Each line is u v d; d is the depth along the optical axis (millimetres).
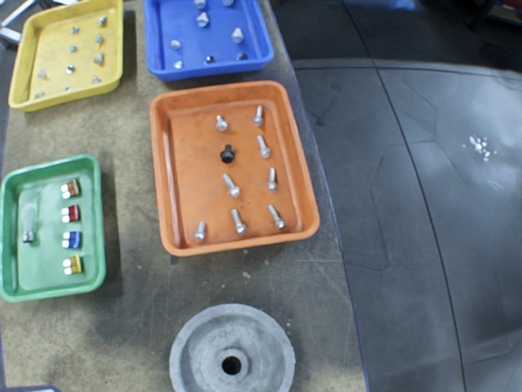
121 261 425
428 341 1245
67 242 422
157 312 413
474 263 1308
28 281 417
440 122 1445
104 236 431
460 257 1313
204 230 431
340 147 1402
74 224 432
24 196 440
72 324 409
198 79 480
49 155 455
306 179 416
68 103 473
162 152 442
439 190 1372
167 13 509
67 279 418
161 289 419
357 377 399
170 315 413
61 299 415
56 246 426
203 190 442
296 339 408
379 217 1342
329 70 1488
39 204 438
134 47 495
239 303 416
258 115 454
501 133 1448
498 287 1288
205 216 435
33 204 438
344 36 1541
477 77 1521
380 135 1419
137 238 431
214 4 514
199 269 424
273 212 428
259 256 427
